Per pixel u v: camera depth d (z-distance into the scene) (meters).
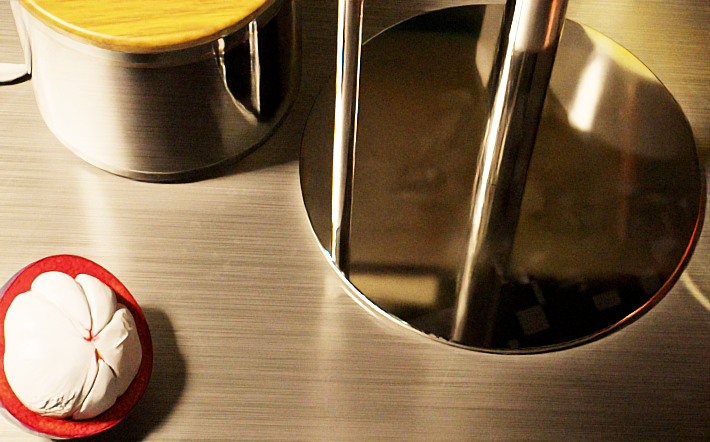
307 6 0.671
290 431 0.565
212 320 0.585
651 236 0.624
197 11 0.542
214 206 0.612
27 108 0.626
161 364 0.573
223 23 0.541
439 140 0.637
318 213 0.611
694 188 0.639
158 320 0.583
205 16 0.541
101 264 0.592
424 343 0.591
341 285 0.600
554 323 0.597
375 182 0.622
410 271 0.602
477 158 0.634
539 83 0.568
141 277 0.591
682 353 0.602
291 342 0.584
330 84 0.645
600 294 0.607
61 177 0.611
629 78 0.666
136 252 0.597
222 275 0.596
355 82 0.514
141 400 0.565
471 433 0.573
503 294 0.601
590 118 0.652
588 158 0.641
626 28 0.687
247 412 0.567
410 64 0.656
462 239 0.613
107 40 0.532
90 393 0.527
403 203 0.618
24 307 0.523
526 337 0.593
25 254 0.591
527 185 0.630
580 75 0.664
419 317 0.592
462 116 0.645
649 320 0.608
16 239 0.594
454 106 0.647
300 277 0.600
